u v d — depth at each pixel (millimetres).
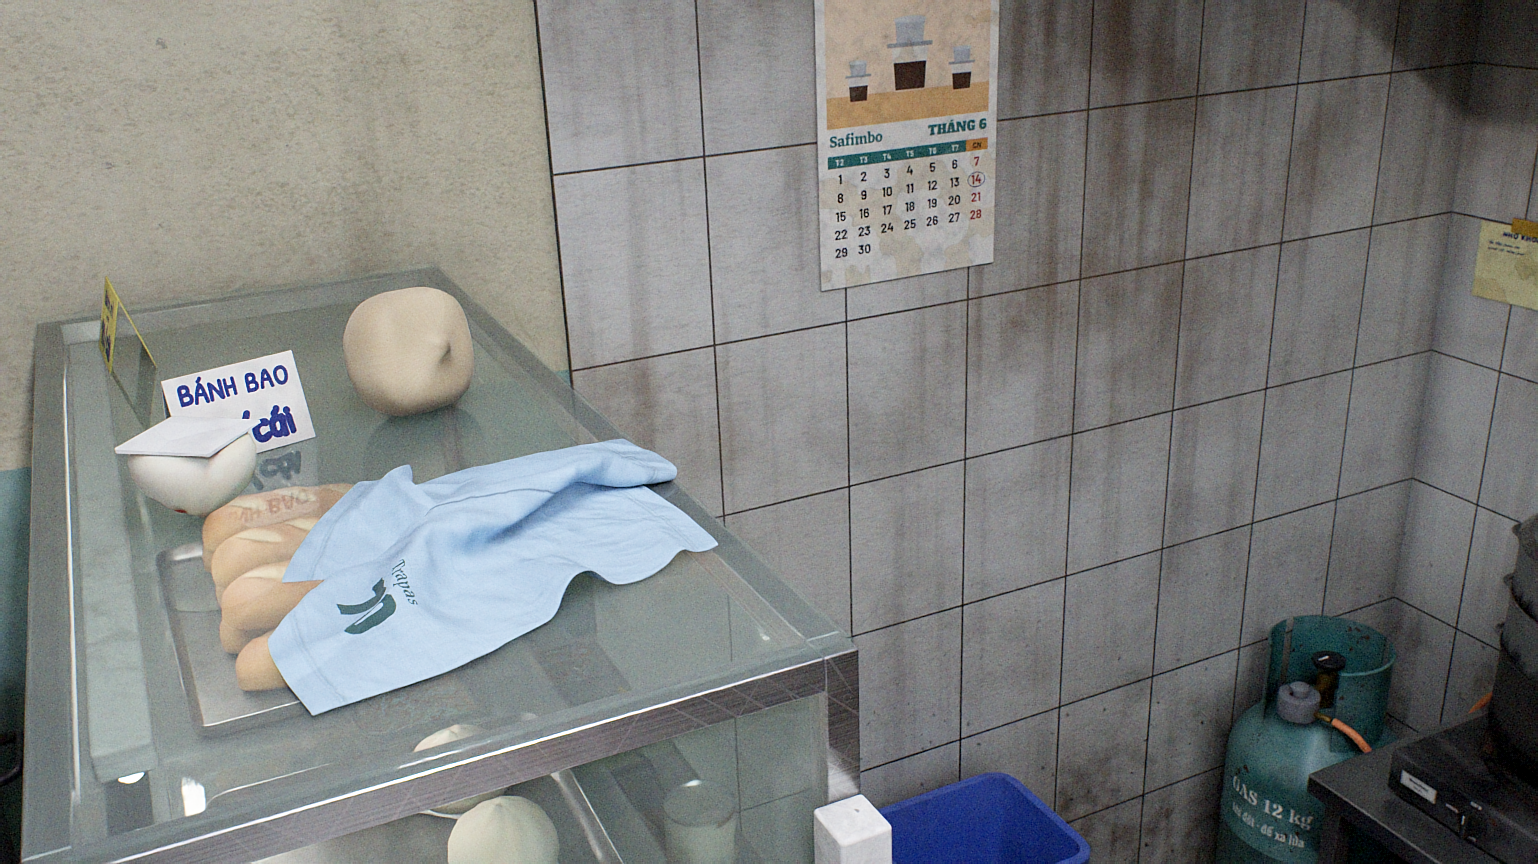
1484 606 2493
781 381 1913
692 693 734
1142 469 2270
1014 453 2139
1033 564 2233
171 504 923
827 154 1826
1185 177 2110
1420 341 2468
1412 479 2583
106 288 1307
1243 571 2461
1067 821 2472
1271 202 2204
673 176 1746
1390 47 2208
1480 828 1954
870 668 2153
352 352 1089
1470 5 2255
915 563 2124
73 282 1494
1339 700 2299
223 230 1543
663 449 1866
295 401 1080
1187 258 2165
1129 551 2319
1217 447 2330
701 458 1897
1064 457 2187
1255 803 2401
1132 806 2537
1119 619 2362
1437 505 2543
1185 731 2534
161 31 1453
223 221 1540
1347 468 2493
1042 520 2210
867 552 2076
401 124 1590
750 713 753
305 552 891
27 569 1569
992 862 2336
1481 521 2464
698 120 1736
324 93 1543
